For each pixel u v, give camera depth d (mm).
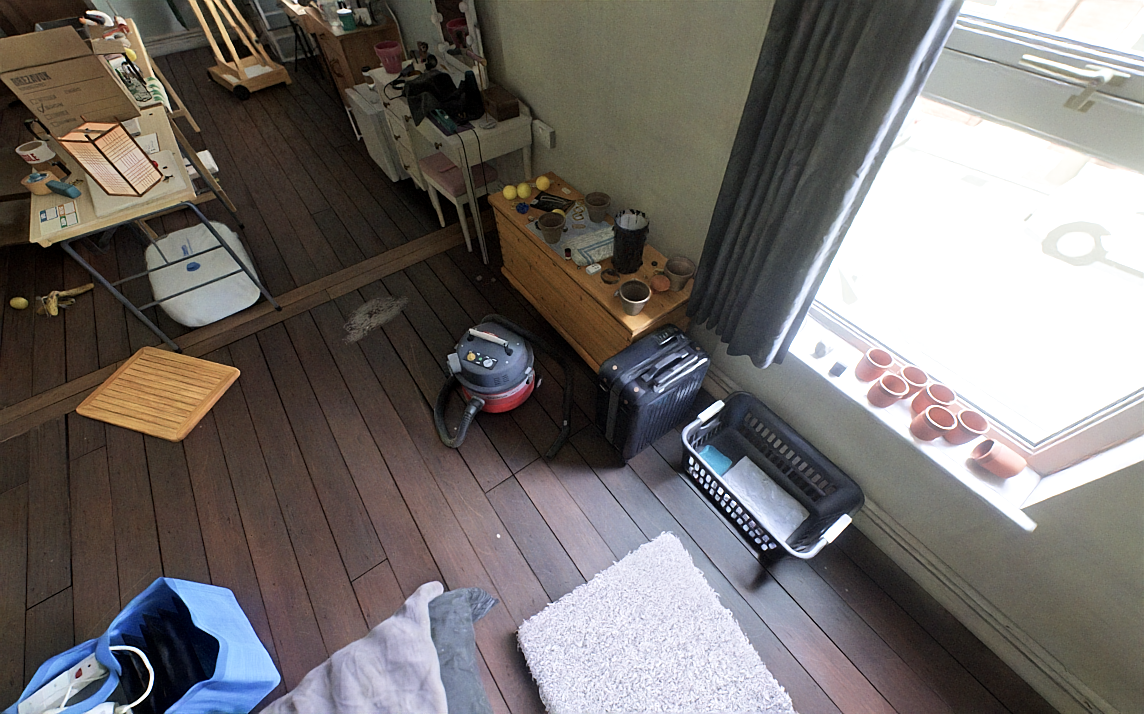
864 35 828
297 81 4298
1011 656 1386
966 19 934
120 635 1383
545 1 1713
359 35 2875
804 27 920
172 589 1310
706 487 1778
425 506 1757
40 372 2193
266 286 2545
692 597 1493
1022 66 895
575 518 1720
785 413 1727
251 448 1924
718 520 1707
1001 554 1271
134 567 1637
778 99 1035
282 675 1433
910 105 902
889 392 1285
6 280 2611
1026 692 1375
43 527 1727
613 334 1736
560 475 1827
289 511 1754
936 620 1495
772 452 1874
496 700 1384
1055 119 885
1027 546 1198
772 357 1517
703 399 2038
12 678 1438
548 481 1812
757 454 1857
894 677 1403
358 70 2995
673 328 1609
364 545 1672
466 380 1836
